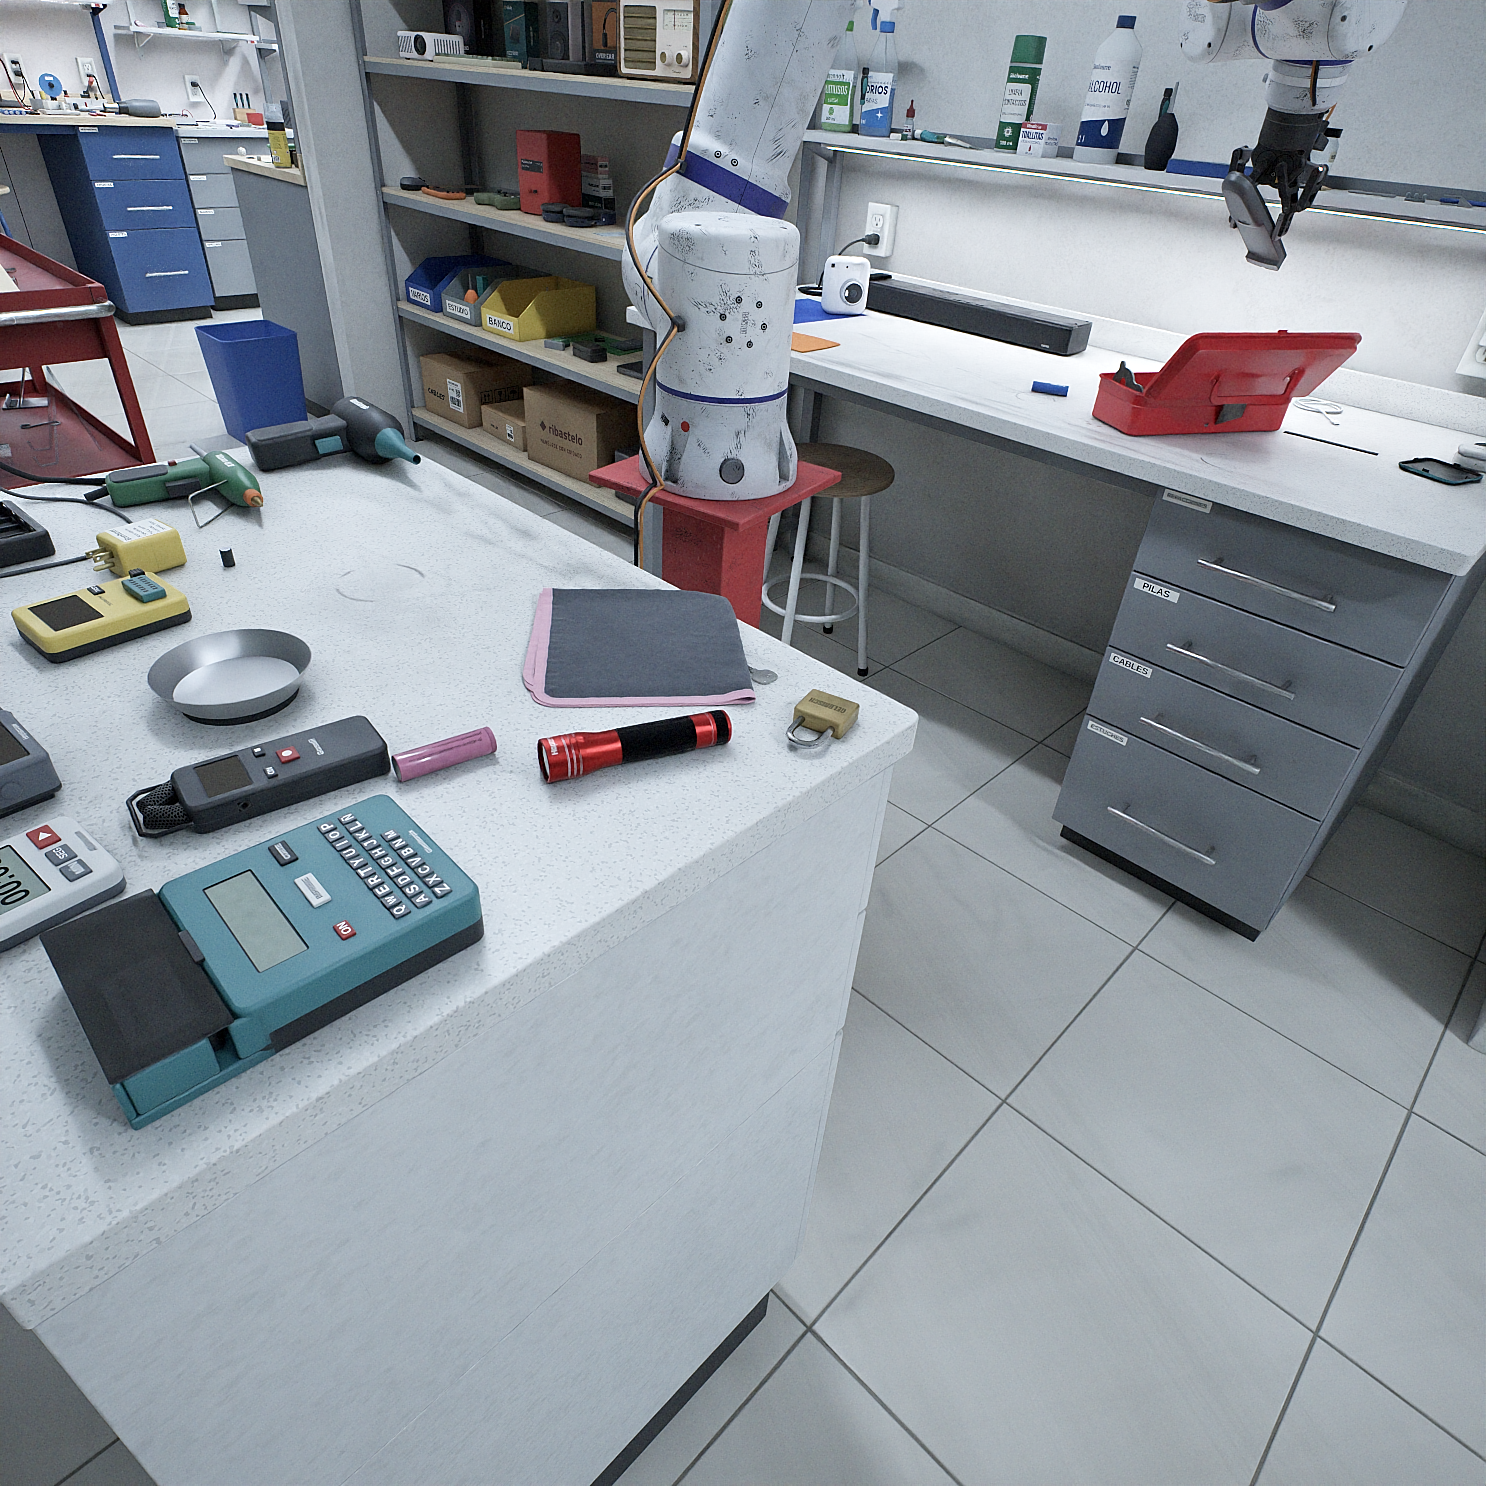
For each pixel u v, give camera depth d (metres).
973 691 2.412
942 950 1.679
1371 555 1.328
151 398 3.900
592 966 0.542
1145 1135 1.403
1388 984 1.682
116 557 0.800
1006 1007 1.584
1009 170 1.954
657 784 0.628
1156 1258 1.255
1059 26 1.965
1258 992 1.647
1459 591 1.449
